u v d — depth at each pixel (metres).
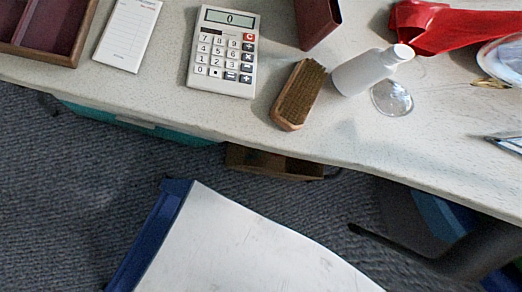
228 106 0.440
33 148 1.122
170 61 0.466
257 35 0.472
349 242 0.996
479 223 0.890
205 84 0.439
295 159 1.109
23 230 1.008
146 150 1.125
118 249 0.993
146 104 0.439
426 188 0.408
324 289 0.443
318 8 0.425
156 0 0.501
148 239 0.819
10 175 1.082
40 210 1.038
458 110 0.441
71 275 0.952
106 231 1.016
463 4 0.515
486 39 0.444
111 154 1.117
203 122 0.430
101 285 0.941
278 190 1.071
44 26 0.479
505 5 0.512
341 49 0.479
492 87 0.356
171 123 0.446
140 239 0.829
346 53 0.476
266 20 0.497
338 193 1.058
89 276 0.953
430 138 0.423
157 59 0.467
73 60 0.433
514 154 0.421
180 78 0.456
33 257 0.971
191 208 0.492
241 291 0.437
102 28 0.487
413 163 0.408
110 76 0.455
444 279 0.991
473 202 0.400
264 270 0.449
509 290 0.847
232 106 0.440
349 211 1.033
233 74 0.441
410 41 0.475
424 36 0.471
